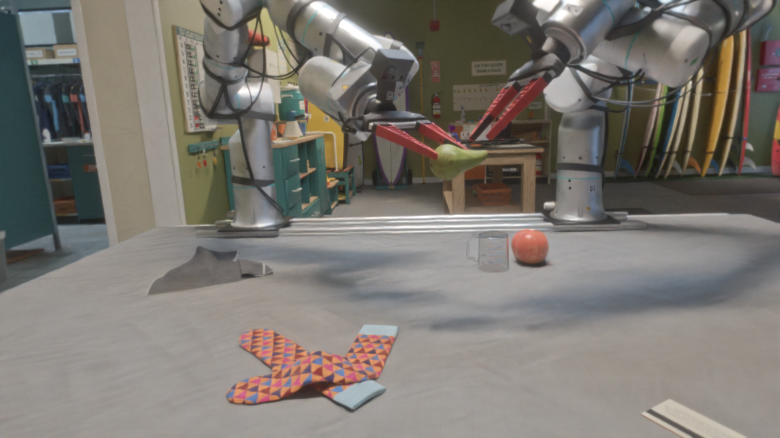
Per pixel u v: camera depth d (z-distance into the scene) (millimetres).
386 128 811
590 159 1365
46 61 7028
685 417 553
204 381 671
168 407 614
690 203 5329
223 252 1270
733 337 738
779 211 4800
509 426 552
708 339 735
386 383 649
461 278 1040
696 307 849
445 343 754
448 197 4777
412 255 1218
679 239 1268
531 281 1006
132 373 700
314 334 802
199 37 3281
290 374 649
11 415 610
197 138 3244
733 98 6737
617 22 820
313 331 813
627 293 923
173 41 2957
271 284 1048
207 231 1473
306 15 1049
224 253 1265
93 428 578
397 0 7079
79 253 4245
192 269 1131
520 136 6981
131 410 611
